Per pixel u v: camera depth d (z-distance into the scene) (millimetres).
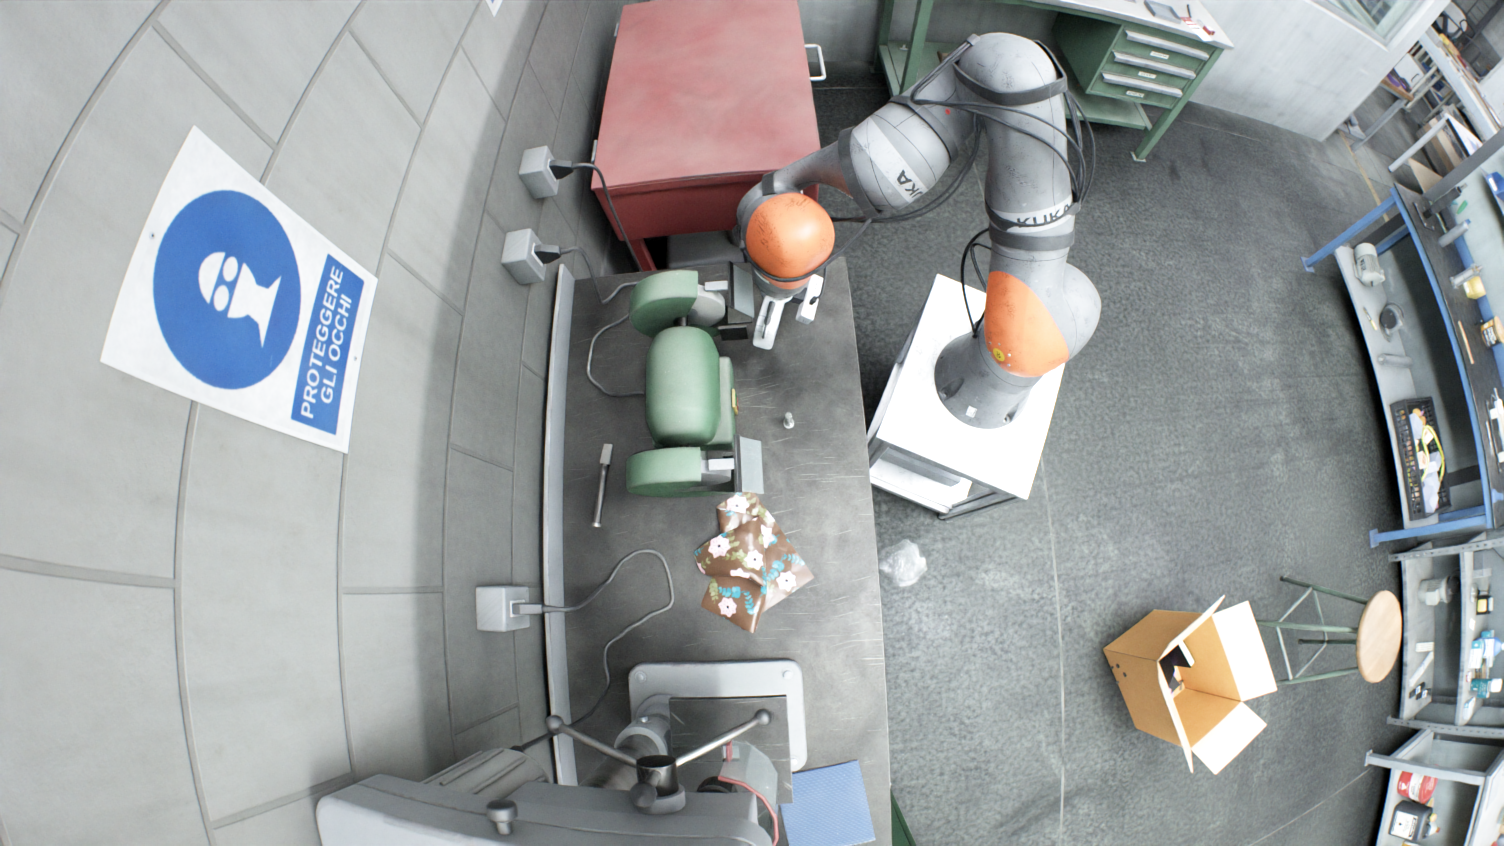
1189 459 1830
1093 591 1725
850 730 888
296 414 396
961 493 1685
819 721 894
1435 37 1735
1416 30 1096
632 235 1281
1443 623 1350
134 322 209
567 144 1133
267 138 323
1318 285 2032
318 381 428
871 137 660
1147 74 1671
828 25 2155
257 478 343
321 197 414
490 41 724
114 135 155
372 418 517
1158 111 2316
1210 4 1662
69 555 143
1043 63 525
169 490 245
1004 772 1575
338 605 428
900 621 1730
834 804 846
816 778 862
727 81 1156
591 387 1063
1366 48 1446
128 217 190
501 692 725
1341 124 2159
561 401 1034
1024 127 574
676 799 414
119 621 176
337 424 456
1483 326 1089
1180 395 1898
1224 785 1470
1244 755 1495
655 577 967
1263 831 1373
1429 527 1303
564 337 1062
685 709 710
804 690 909
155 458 233
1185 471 1819
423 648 559
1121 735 1578
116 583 181
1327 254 1898
